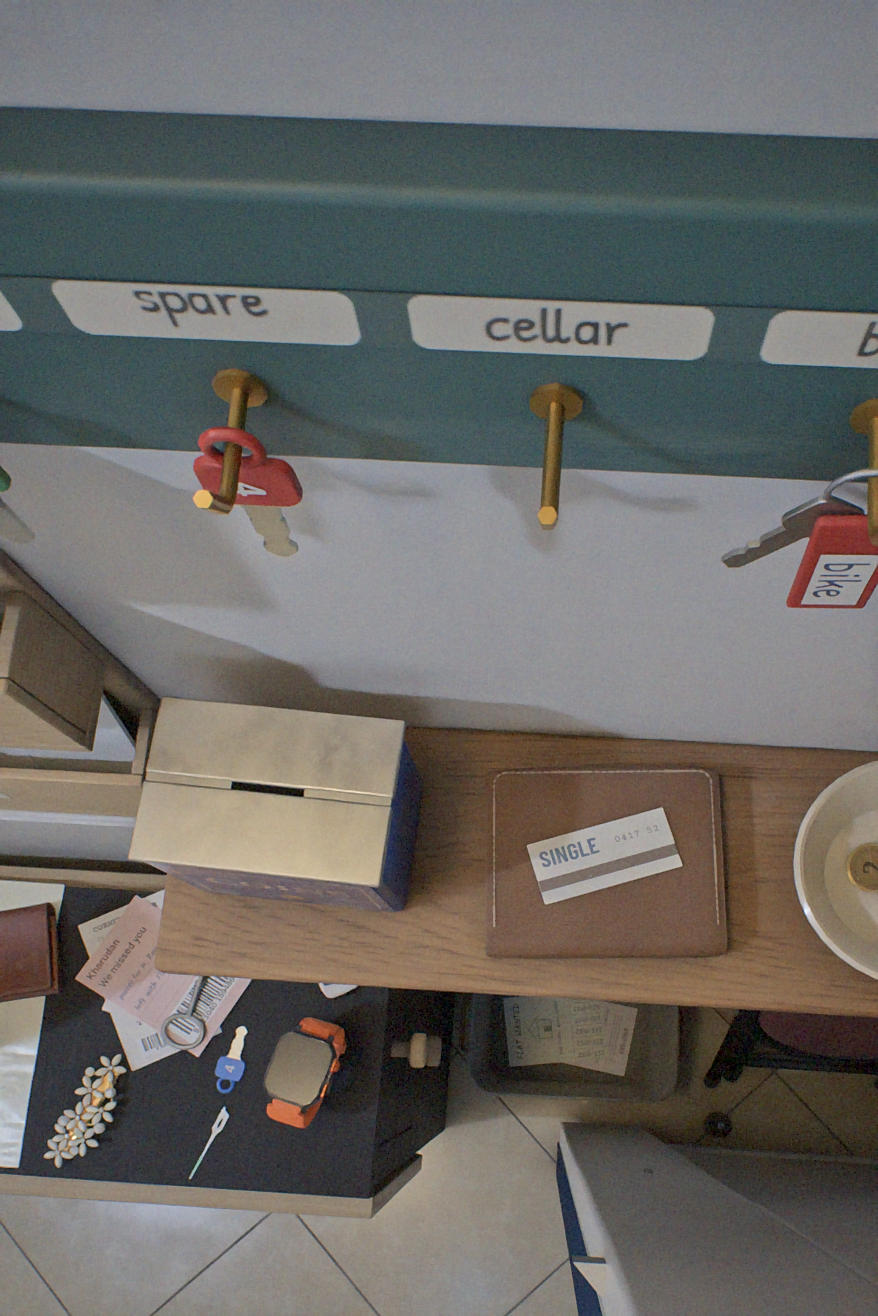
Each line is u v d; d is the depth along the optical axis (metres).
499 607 0.383
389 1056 0.926
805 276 0.192
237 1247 1.529
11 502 0.329
